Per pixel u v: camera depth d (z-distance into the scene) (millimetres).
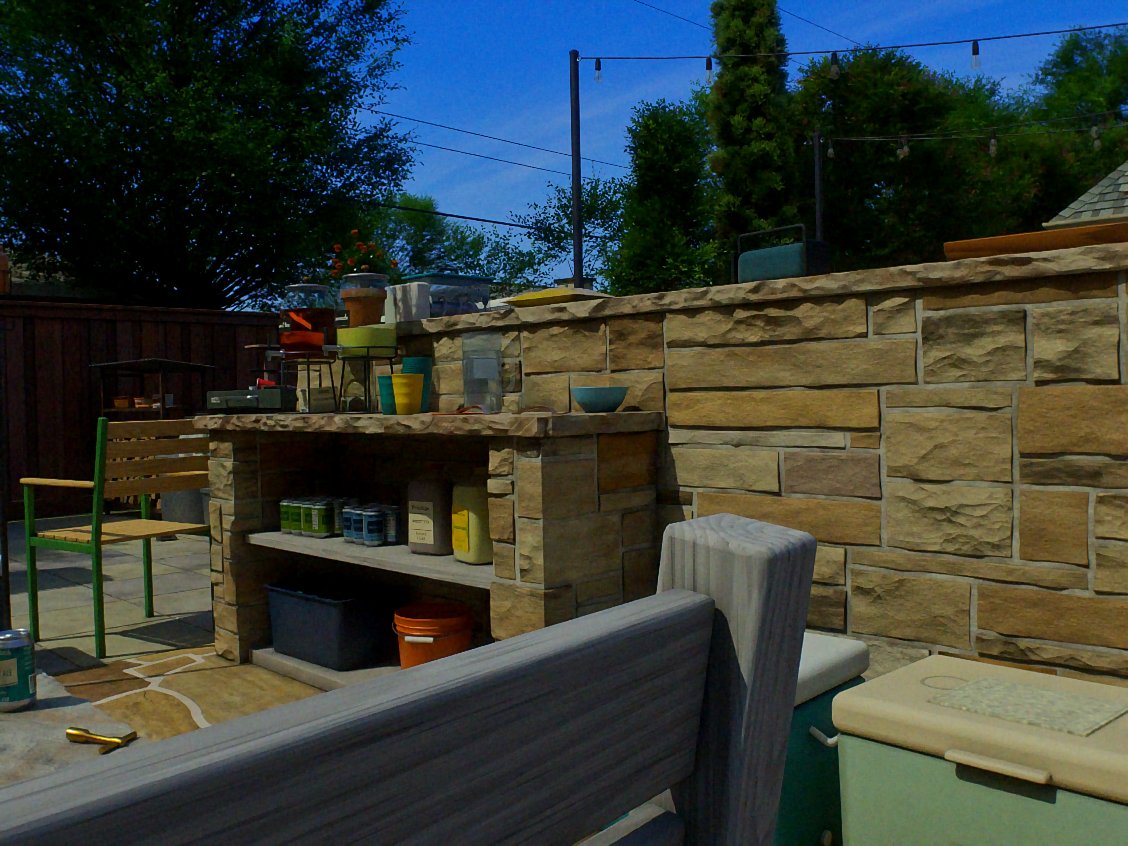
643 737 287
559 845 262
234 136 12608
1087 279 1915
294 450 3702
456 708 221
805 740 1878
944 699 1651
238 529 3539
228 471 3542
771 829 340
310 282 16817
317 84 14605
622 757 280
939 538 2150
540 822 254
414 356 3473
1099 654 1917
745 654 308
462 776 226
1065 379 1957
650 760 293
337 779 196
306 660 3381
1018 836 1478
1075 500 1948
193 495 7204
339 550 3135
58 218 14341
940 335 2136
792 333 2391
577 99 5174
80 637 3971
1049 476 1979
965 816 1542
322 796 194
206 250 13704
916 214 16583
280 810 186
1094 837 1393
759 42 14190
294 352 3521
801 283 2352
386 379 2972
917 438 2177
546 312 2974
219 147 12699
